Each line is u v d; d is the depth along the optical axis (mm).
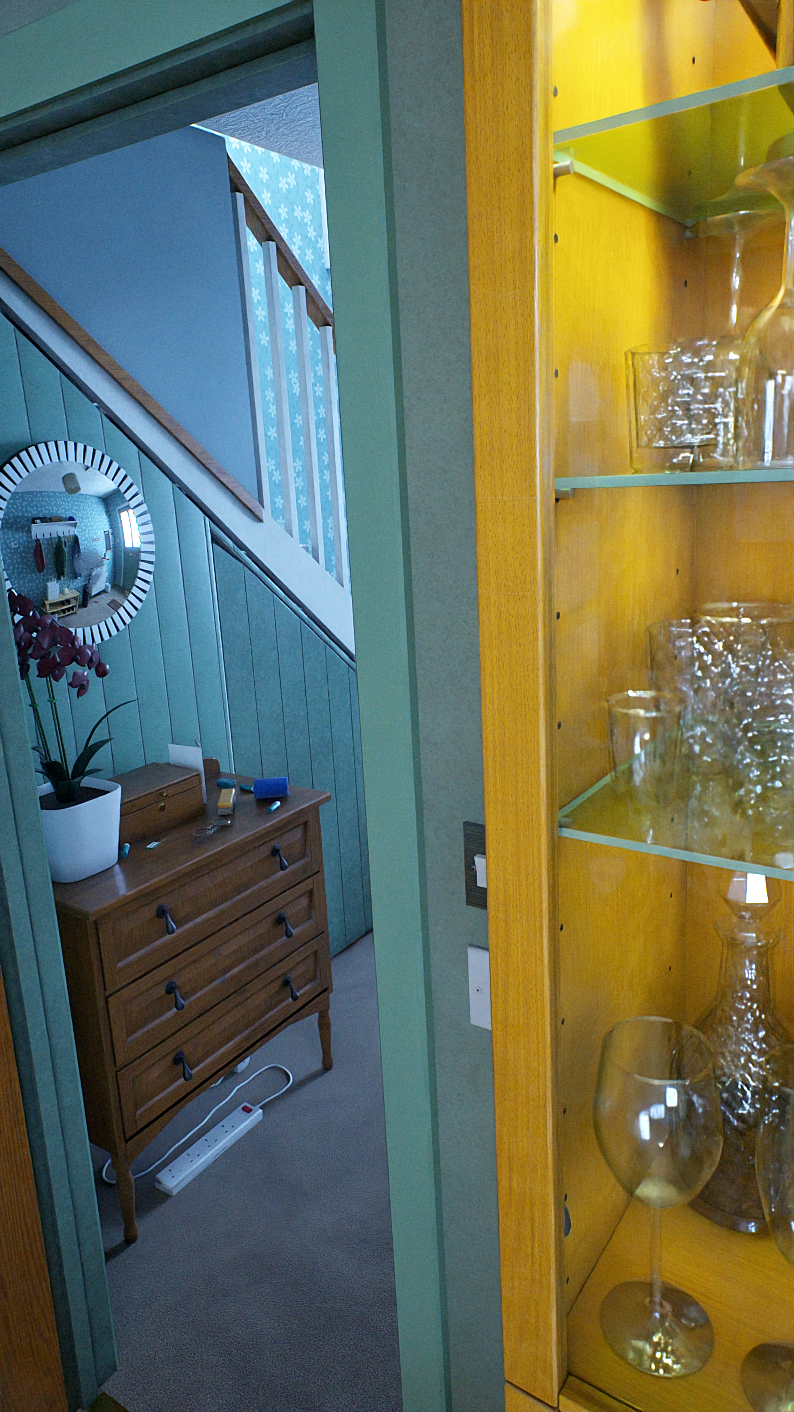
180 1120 2481
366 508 877
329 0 786
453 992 974
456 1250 1058
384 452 848
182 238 2405
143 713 2438
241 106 1007
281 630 2846
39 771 1962
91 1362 1748
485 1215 1021
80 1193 1699
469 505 832
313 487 2911
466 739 891
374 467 858
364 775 962
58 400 2151
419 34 761
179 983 2118
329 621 3034
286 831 2372
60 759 2246
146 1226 2147
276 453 4054
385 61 779
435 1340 1085
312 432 2881
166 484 2427
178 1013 2123
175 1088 2141
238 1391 1763
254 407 2673
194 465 2504
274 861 2343
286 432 2786
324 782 3092
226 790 2411
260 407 2687
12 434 2067
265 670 2805
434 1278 1063
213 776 2629
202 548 2549
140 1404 1752
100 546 2254
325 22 793
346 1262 2021
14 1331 1567
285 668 2877
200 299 2471
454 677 883
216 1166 2313
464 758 898
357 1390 1752
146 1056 2057
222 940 2216
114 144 1105
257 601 2748
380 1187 2218
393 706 909
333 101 805
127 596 2333
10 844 1495
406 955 975
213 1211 2177
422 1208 1048
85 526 2214
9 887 1502
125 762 2406
